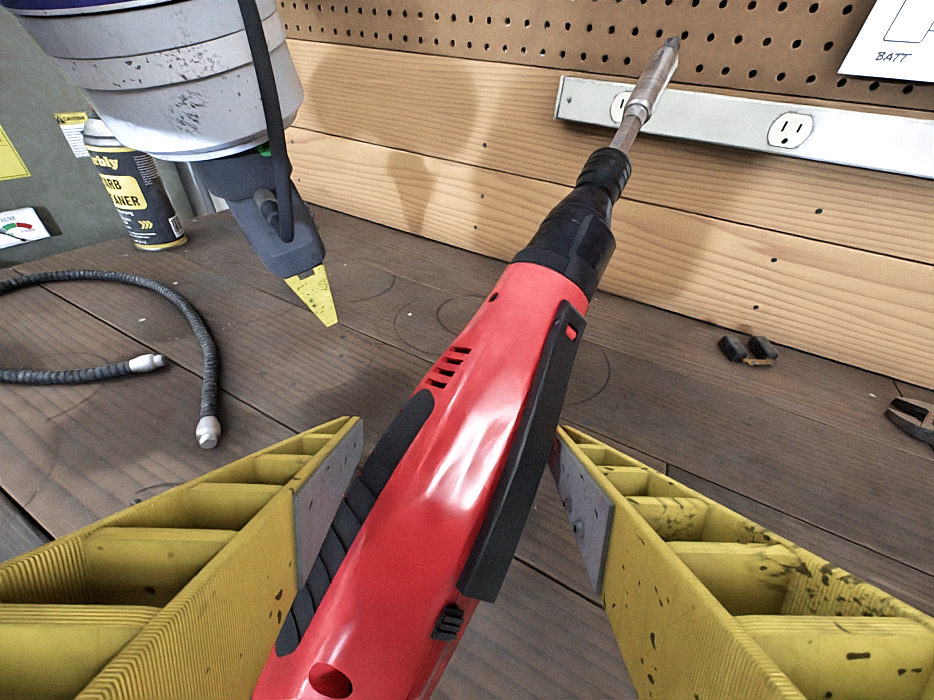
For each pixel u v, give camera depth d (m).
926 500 0.327
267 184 0.214
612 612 0.060
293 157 0.729
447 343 0.444
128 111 0.157
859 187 0.390
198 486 0.058
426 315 0.487
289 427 0.333
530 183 0.544
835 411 0.408
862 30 0.325
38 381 0.340
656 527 0.062
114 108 0.158
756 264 0.467
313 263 0.228
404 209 0.671
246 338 0.421
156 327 0.423
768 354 0.456
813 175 0.401
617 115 0.429
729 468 0.336
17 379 0.337
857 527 0.301
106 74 0.145
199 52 0.148
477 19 0.468
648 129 0.424
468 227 0.630
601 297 0.564
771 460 0.347
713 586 0.050
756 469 0.338
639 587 0.053
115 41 0.137
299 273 0.228
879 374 0.488
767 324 0.496
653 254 0.517
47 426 0.311
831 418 0.398
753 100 0.373
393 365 0.406
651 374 0.431
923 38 0.312
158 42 0.140
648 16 0.395
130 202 0.514
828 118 0.355
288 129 0.698
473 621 0.230
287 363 0.394
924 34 0.311
